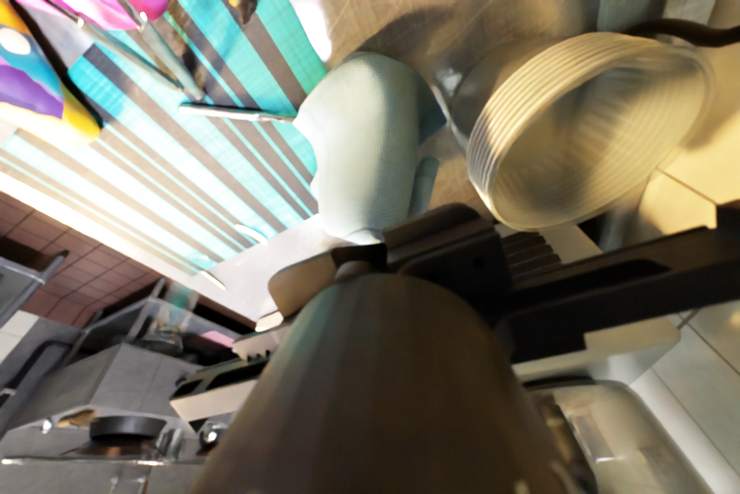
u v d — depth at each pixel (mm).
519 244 300
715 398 275
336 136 215
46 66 181
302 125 224
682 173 212
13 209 1307
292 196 297
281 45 195
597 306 57
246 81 211
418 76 210
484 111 171
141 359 1434
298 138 248
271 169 270
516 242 306
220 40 191
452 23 195
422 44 203
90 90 208
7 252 1518
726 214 55
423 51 206
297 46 197
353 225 167
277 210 310
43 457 1522
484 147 168
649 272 60
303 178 281
